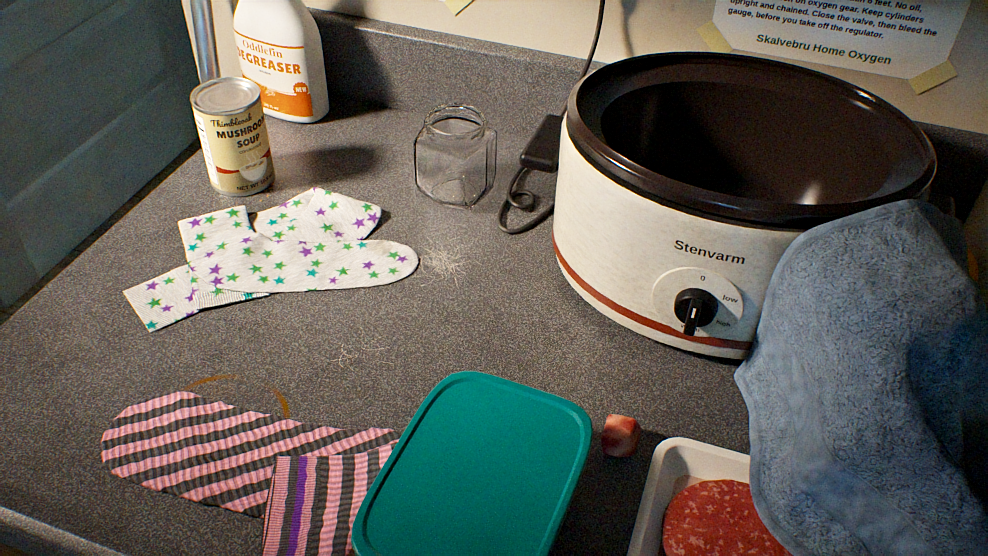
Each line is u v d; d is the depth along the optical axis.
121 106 2.260
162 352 0.733
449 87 0.983
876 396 0.549
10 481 0.636
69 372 0.715
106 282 0.797
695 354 0.742
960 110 0.820
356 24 0.977
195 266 0.805
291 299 0.784
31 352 0.731
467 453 0.588
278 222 0.862
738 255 0.643
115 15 2.158
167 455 0.648
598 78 0.764
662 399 0.704
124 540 0.601
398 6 0.963
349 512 0.605
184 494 0.626
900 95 0.830
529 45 0.936
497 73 0.949
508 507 0.557
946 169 0.839
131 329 0.753
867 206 0.621
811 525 0.590
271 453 0.652
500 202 0.897
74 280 0.798
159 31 2.332
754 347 0.694
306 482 0.629
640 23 0.876
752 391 0.695
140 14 2.240
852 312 0.566
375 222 0.861
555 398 0.623
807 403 0.618
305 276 0.801
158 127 2.416
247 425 0.671
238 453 0.652
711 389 0.713
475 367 0.727
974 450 0.610
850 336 0.567
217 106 0.841
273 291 0.788
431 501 0.560
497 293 0.795
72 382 0.707
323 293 0.791
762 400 0.680
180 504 0.624
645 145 0.820
